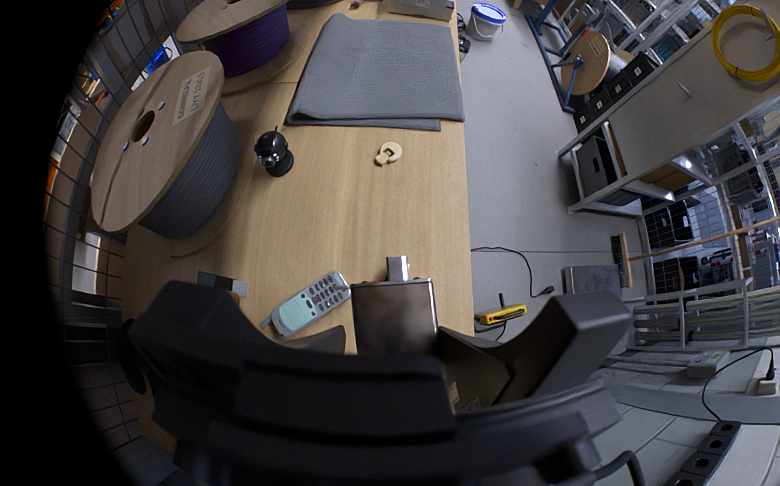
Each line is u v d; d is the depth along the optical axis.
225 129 0.270
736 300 0.771
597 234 1.602
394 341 0.121
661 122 0.890
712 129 0.636
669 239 1.586
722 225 2.821
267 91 0.388
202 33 0.196
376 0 0.559
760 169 0.791
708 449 0.229
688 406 0.492
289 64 0.413
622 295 1.544
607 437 0.521
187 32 0.183
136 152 0.132
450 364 0.117
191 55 0.184
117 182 0.110
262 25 0.298
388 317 0.124
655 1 1.290
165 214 0.192
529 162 1.570
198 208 0.251
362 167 0.415
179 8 0.172
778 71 0.254
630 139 1.086
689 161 0.996
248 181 0.332
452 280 0.412
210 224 0.288
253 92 0.376
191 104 0.178
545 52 2.054
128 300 0.176
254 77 0.372
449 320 0.392
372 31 0.503
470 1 2.074
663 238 1.642
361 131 0.432
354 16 0.518
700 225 2.363
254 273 0.311
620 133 1.147
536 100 1.796
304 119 0.395
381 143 0.438
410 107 0.467
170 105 0.164
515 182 1.487
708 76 0.595
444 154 0.472
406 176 0.436
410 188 0.432
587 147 1.468
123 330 0.136
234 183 0.319
